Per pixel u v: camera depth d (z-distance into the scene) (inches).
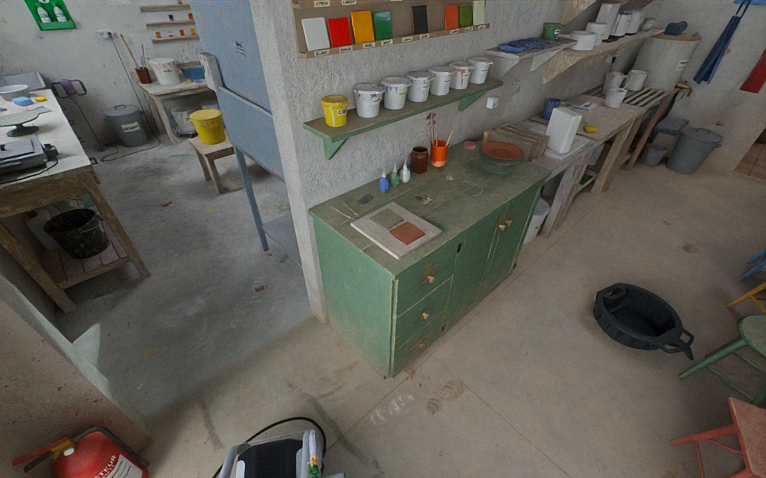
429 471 61.16
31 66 138.75
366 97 53.01
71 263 90.64
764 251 98.74
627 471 61.43
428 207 63.55
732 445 64.90
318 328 84.67
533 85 99.22
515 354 79.55
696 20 135.88
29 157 71.72
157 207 125.12
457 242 60.18
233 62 63.42
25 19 131.93
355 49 51.19
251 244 109.37
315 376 74.91
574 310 89.76
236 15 54.88
